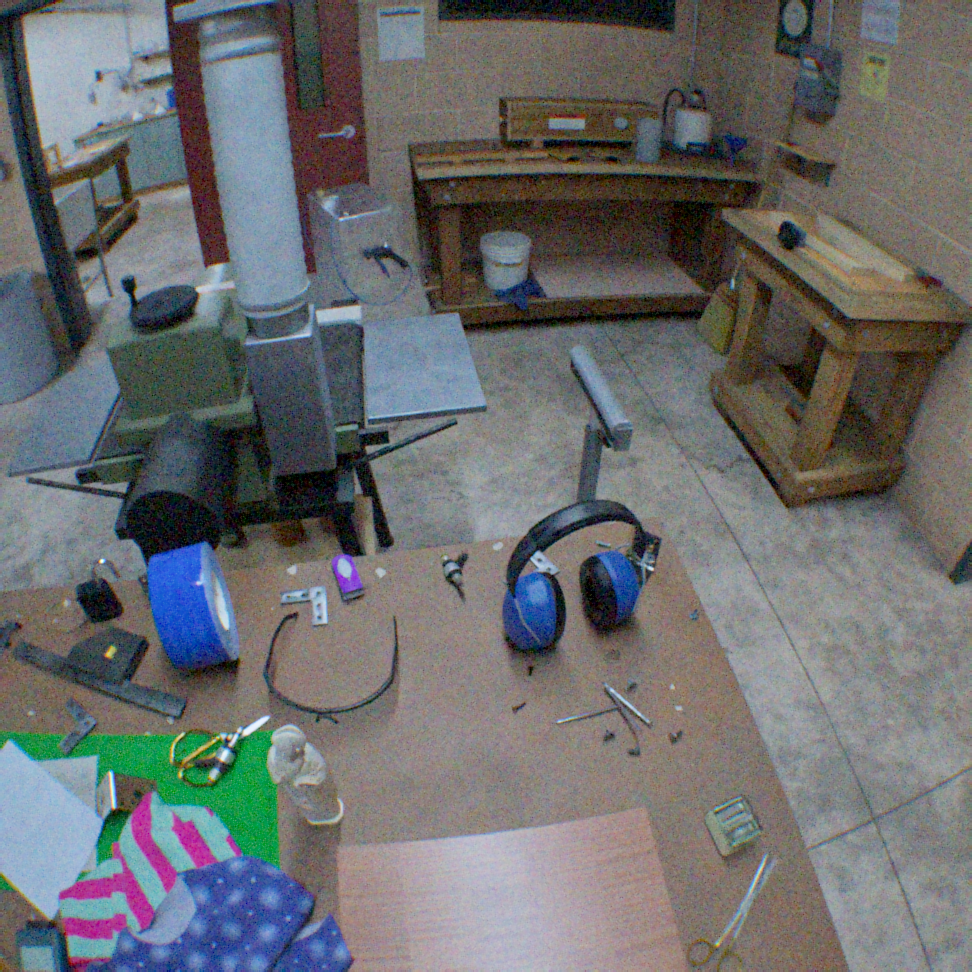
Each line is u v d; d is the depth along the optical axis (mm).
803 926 462
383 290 2268
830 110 1994
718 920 484
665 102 2651
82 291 3269
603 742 648
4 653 705
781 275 1885
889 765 1370
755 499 2176
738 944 461
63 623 753
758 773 603
